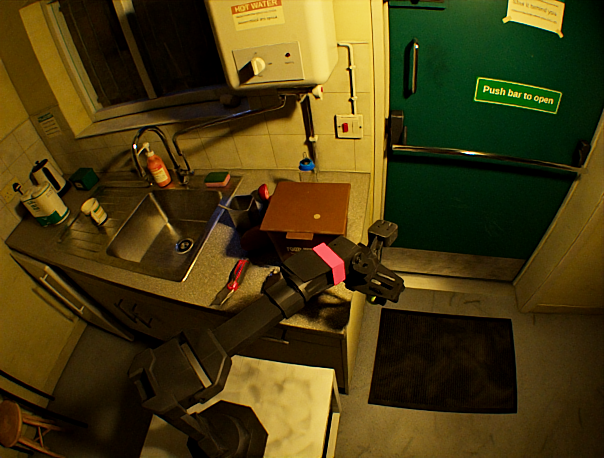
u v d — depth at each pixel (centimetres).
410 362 138.1
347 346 78.9
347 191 70.9
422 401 123.2
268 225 66.7
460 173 114.2
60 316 157.0
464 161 109.4
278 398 67.3
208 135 107.8
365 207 91.4
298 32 55.2
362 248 49.2
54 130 124.9
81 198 126.6
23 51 86.7
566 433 89.2
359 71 76.6
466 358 132.9
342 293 72.0
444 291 163.0
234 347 36.0
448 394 122.6
